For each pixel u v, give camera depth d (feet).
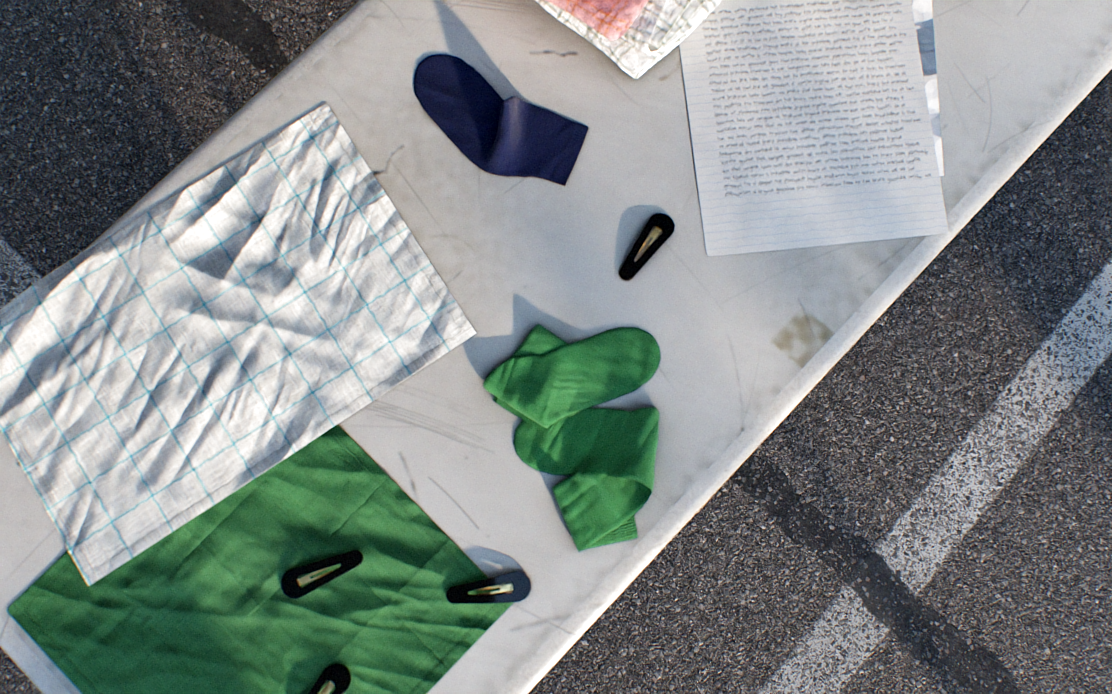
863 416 5.049
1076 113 5.342
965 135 2.736
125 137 5.162
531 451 2.556
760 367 2.617
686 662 4.833
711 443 2.581
